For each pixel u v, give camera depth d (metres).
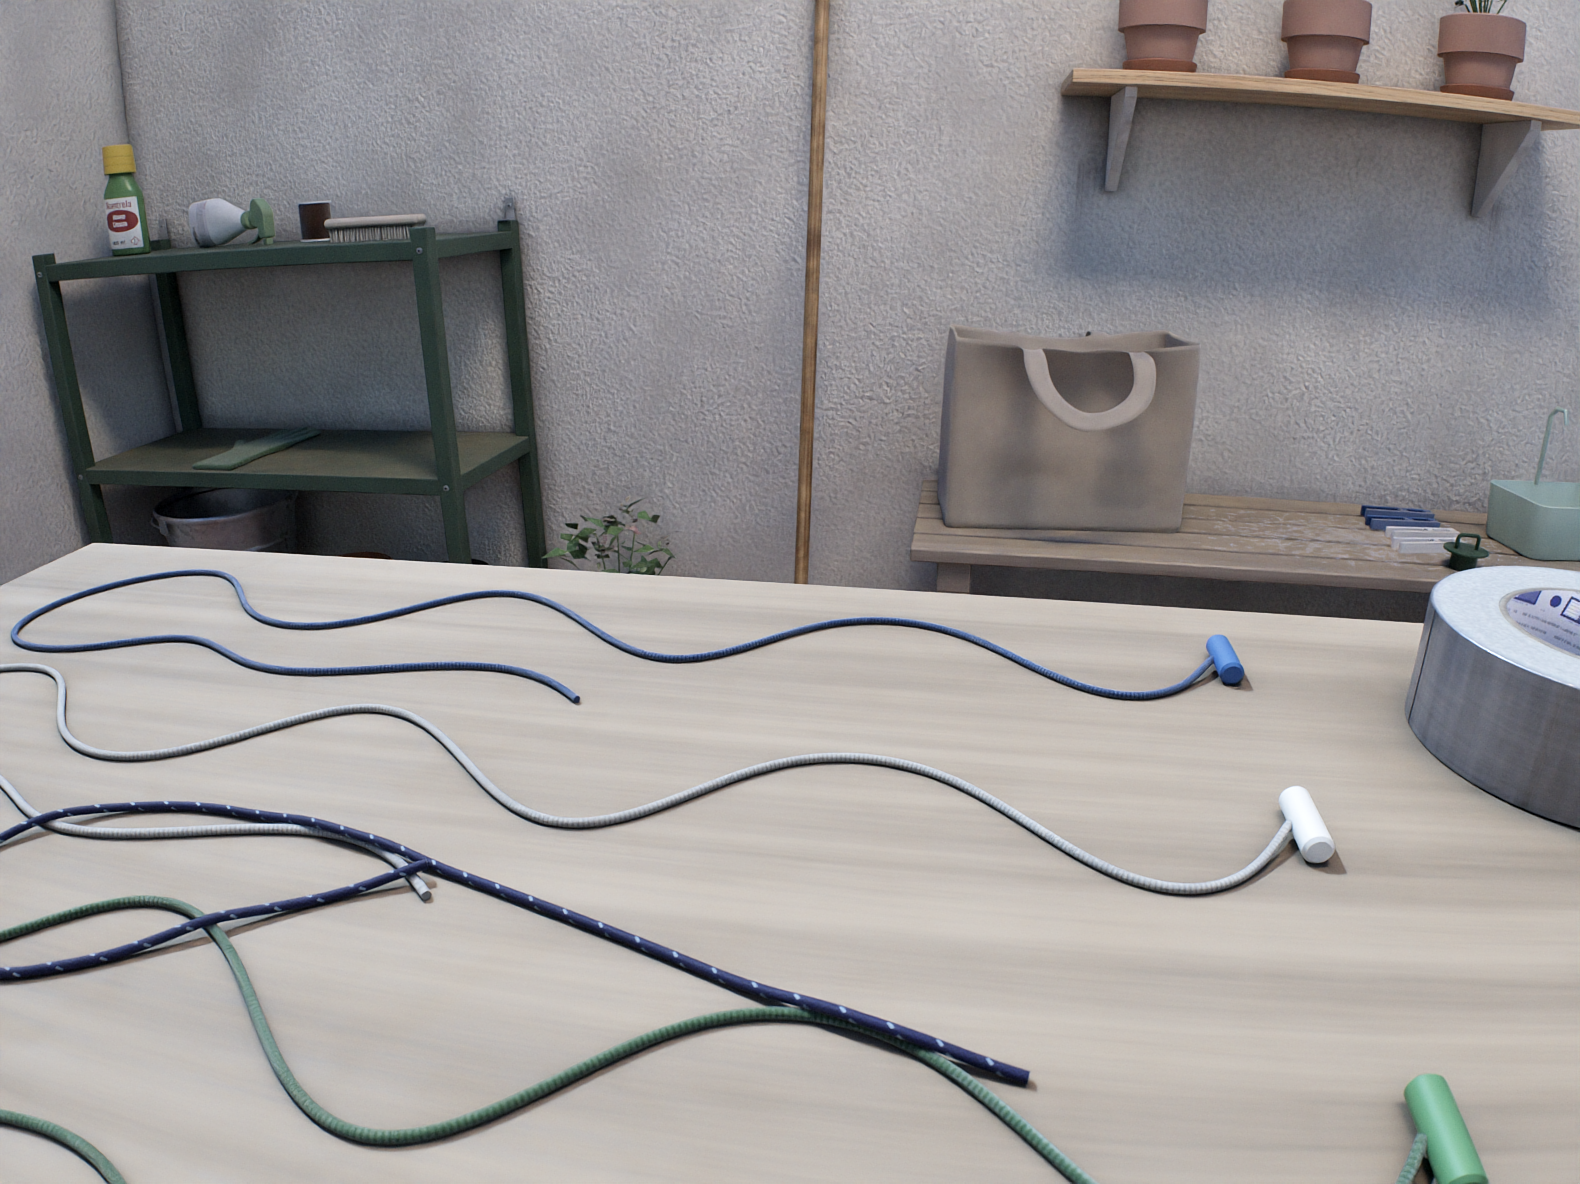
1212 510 1.628
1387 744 0.349
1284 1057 0.219
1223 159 1.547
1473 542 1.488
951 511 1.522
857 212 1.682
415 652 0.426
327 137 1.778
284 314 1.930
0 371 1.614
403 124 1.747
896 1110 0.210
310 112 1.765
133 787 0.323
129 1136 0.194
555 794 0.325
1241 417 1.698
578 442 1.929
